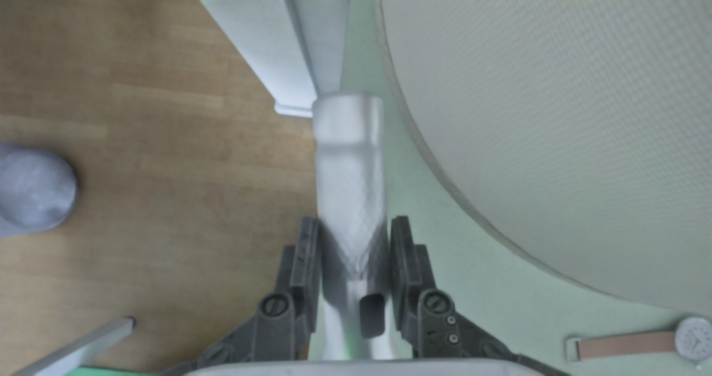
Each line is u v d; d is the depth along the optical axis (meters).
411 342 0.131
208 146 1.117
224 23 0.565
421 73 0.114
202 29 1.123
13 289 1.090
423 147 0.137
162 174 1.111
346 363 0.089
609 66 0.056
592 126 0.066
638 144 0.060
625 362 0.338
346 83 0.333
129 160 1.108
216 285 1.111
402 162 0.333
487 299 0.334
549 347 0.335
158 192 1.110
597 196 0.077
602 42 0.055
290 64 0.716
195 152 1.116
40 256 1.094
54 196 1.093
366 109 0.142
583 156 0.072
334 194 0.144
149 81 1.114
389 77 0.141
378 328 0.146
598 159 0.070
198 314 1.108
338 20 0.576
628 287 0.110
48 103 1.102
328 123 0.142
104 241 1.101
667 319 0.340
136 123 1.111
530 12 0.064
